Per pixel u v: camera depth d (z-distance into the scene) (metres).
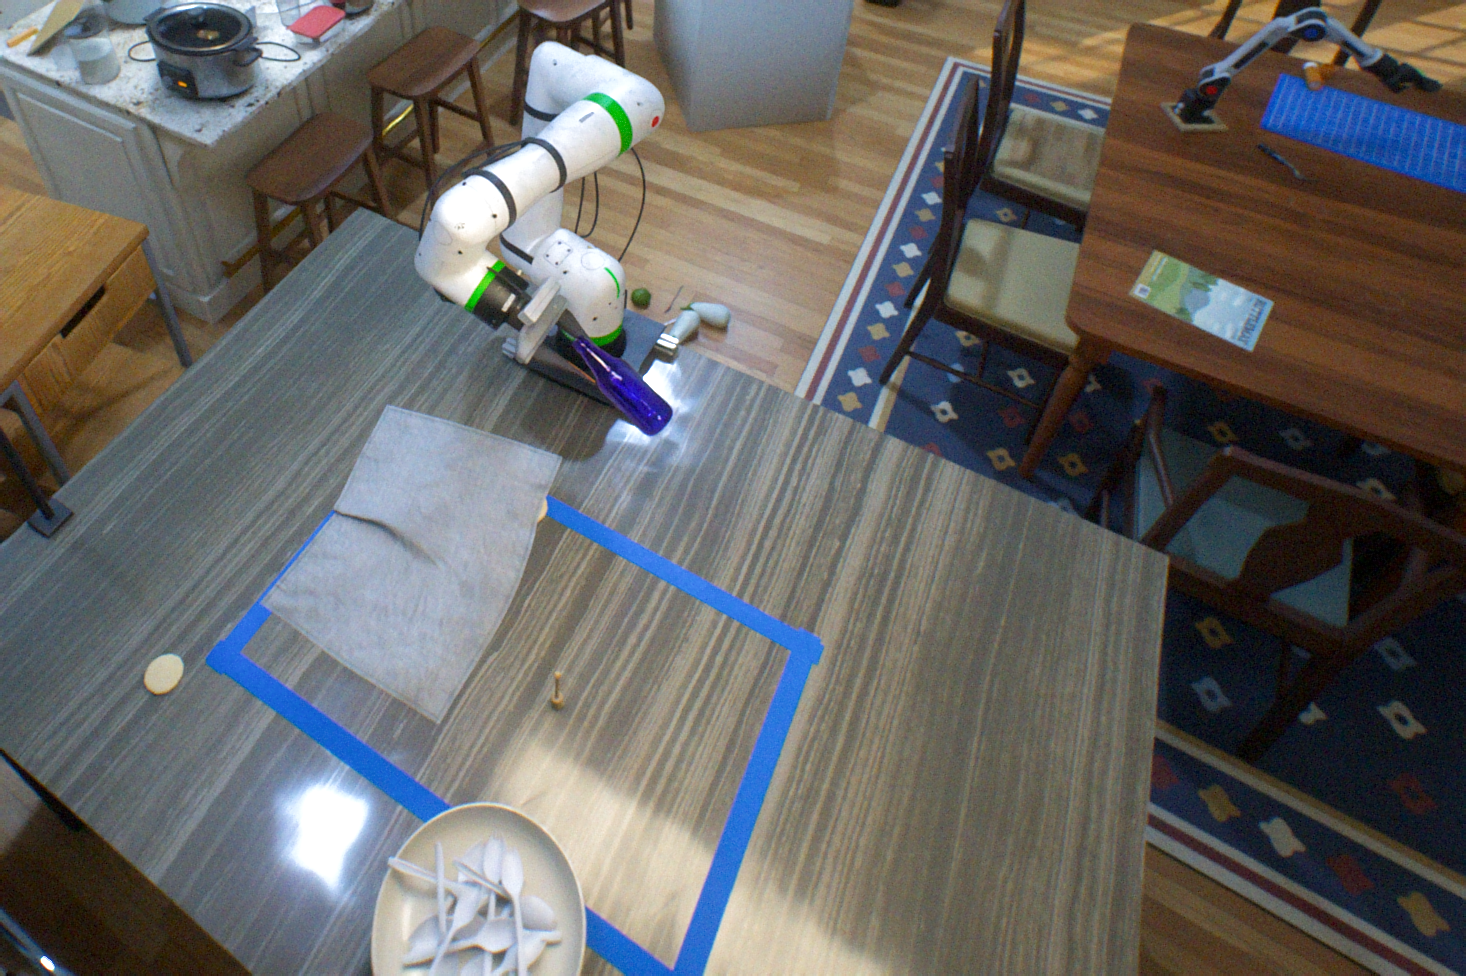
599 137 1.707
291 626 1.725
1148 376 3.197
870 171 4.015
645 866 1.445
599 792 1.519
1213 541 2.272
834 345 3.320
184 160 3.005
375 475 1.952
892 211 3.822
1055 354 2.756
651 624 1.716
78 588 1.786
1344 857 2.212
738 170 4.036
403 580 1.784
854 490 1.907
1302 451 2.978
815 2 3.886
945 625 1.705
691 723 1.592
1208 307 2.424
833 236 3.730
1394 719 2.421
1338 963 2.083
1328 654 2.108
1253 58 2.803
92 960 2.105
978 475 1.927
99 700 1.638
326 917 1.408
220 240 3.364
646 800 1.509
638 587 1.768
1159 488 2.376
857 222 3.786
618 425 2.034
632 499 1.903
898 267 3.592
